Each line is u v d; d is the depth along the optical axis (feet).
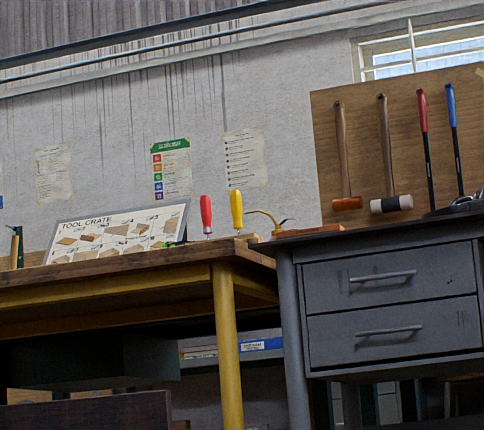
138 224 11.959
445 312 8.829
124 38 20.782
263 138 19.356
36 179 20.671
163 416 5.933
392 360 9.439
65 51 21.151
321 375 9.082
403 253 9.009
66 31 21.519
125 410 6.007
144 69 20.275
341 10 19.051
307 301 9.206
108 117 20.384
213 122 19.704
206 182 19.576
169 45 19.999
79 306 11.304
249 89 19.579
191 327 13.595
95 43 20.966
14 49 21.831
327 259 9.230
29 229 20.567
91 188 20.279
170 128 19.952
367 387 11.008
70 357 12.601
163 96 20.091
